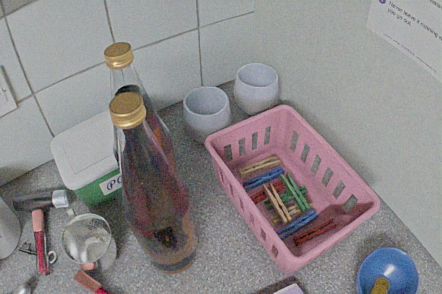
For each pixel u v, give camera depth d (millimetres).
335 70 504
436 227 425
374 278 431
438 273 426
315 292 431
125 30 501
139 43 533
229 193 514
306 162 542
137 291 435
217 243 484
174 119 647
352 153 552
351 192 465
